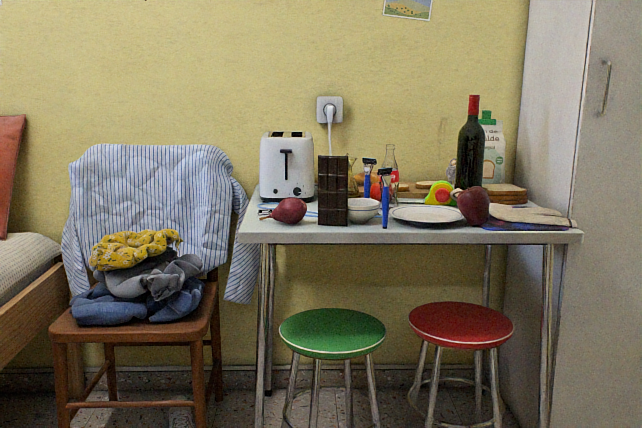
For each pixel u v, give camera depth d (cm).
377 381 219.5
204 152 187.5
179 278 162.6
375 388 160.6
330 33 191.6
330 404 209.1
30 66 191.1
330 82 195.1
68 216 197.7
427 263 210.7
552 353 172.0
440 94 197.2
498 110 199.0
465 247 209.8
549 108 174.3
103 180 187.7
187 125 196.9
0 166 184.5
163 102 194.9
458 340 155.4
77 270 189.9
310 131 198.6
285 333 158.0
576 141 157.7
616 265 164.2
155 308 167.9
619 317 167.8
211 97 195.0
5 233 184.2
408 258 210.1
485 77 196.4
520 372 197.1
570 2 161.4
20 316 168.3
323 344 151.2
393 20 191.3
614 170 158.0
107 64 191.6
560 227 147.6
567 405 173.7
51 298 188.7
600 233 161.9
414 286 212.6
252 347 216.0
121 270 164.5
